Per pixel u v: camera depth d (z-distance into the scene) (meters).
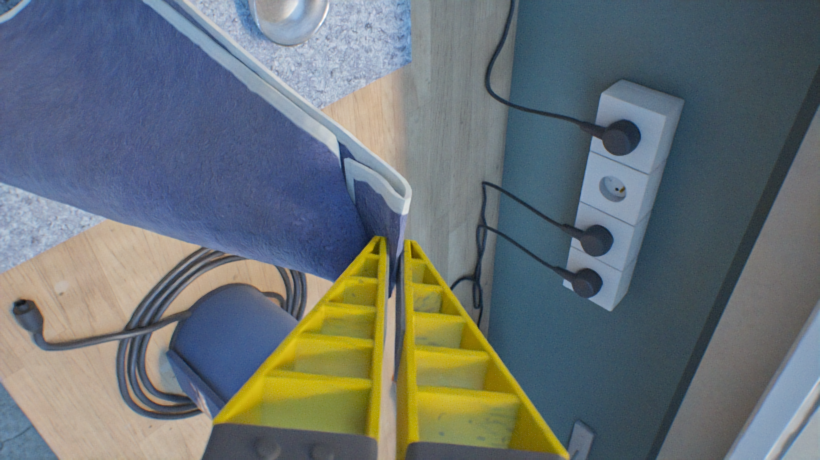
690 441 1.012
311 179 0.223
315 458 0.119
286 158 0.228
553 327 1.109
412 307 0.174
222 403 0.560
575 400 1.172
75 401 0.564
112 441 0.619
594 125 0.755
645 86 0.757
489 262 1.115
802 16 0.608
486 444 0.149
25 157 0.288
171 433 0.679
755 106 0.680
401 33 0.670
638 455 1.123
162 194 0.255
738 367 0.871
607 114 0.754
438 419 0.146
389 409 1.069
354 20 0.611
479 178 0.950
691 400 0.965
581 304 1.029
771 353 0.823
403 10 0.657
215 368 0.578
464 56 0.782
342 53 0.618
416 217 0.863
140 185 0.260
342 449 0.123
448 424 0.146
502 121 0.926
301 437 0.124
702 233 0.804
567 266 0.934
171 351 0.605
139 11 0.276
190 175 0.250
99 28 0.299
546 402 1.242
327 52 0.603
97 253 0.515
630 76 0.764
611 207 0.821
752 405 0.888
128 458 0.647
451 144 0.848
